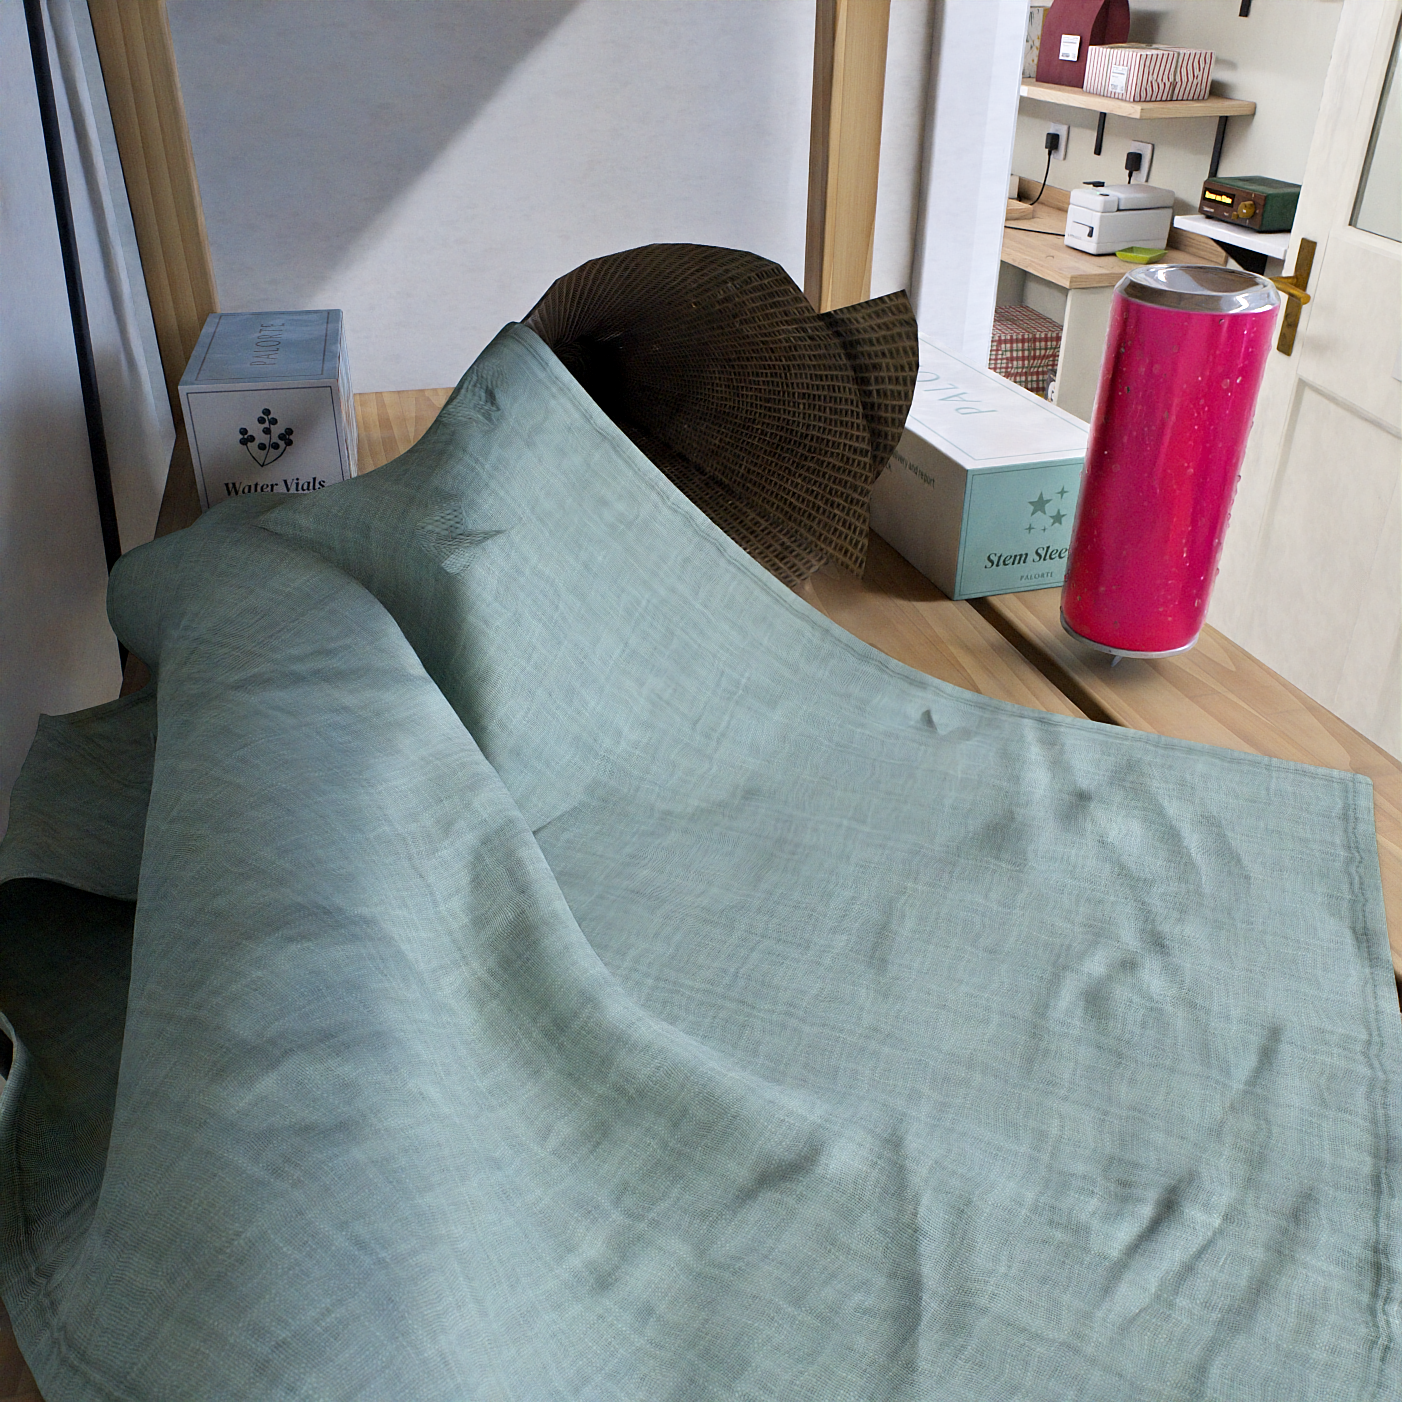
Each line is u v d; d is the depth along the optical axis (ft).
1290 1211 0.975
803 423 1.887
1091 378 9.872
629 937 1.236
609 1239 0.944
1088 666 1.719
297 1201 0.740
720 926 1.250
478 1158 0.930
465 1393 0.708
